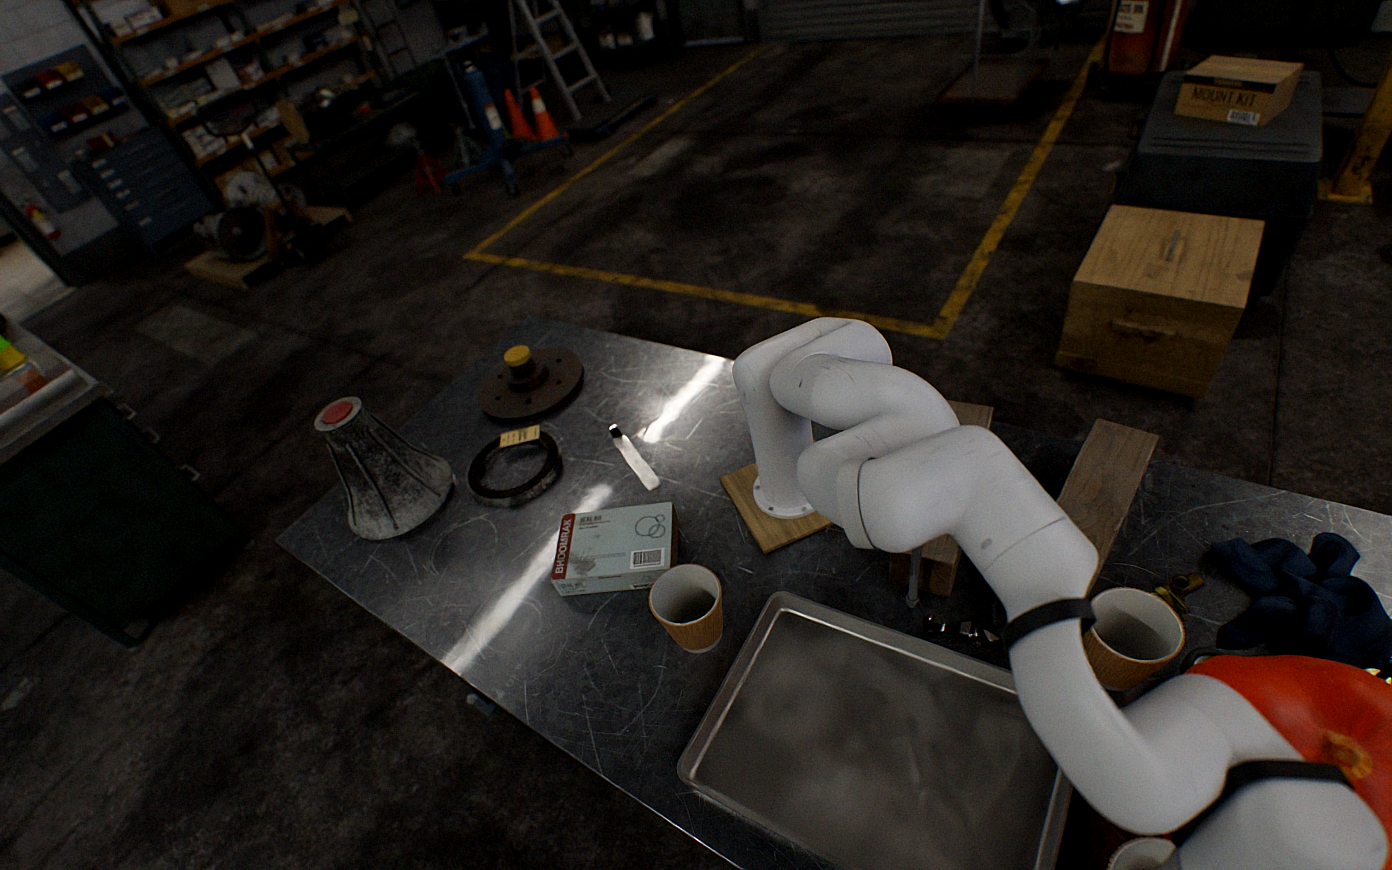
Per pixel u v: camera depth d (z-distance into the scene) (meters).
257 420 3.412
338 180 5.607
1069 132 3.681
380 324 3.860
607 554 1.075
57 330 5.286
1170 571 0.885
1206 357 1.983
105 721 2.196
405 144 6.138
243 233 4.776
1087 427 2.159
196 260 5.317
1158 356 2.078
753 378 0.908
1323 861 0.346
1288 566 0.813
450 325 3.645
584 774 1.725
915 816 0.750
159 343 4.506
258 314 4.427
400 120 6.197
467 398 1.572
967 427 0.571
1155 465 1.012
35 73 5.324
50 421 1.996
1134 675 0.740
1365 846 0.345
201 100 6.074
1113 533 0.862
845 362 0.728
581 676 0.984
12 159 5.362
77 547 2.175
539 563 1.159
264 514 2.826
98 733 2.165
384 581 1.210
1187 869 0.424
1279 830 0.362
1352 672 0.582
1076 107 3.897
